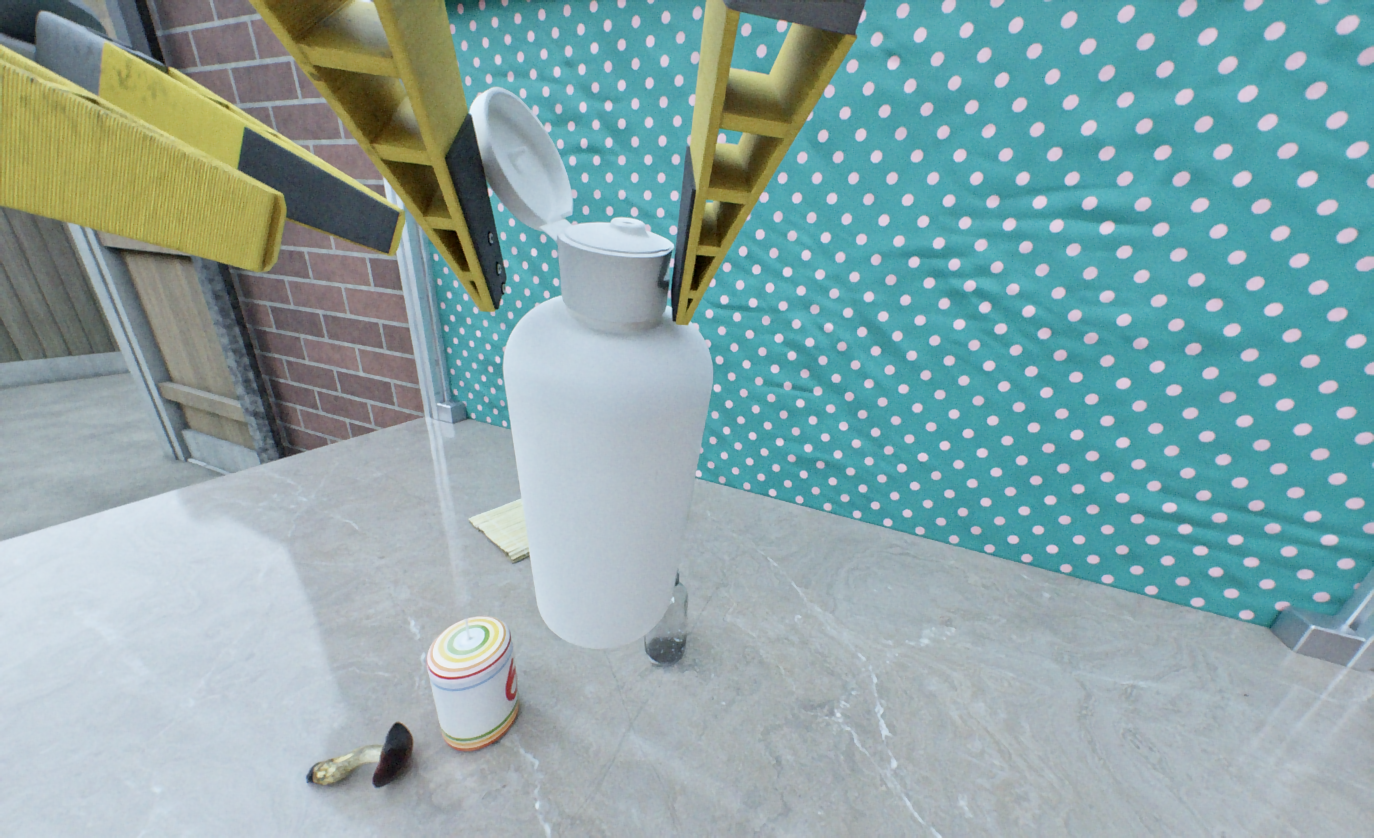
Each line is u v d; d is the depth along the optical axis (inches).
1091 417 19.74
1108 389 19.18
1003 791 12.49
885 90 19.00
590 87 23.97
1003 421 21.15
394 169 3.49
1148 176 16.70
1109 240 17.68
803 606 18.81
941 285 20.42
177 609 16.37
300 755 12.09
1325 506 17.62
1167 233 16.97
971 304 20.19
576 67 23.93
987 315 20.08
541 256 28.64
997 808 12.08
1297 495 17.84
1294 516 18.08
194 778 11.41
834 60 3.02
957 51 17.71
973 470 22.37
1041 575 22.01
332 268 42.02
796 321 23.53
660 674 15.24
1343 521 17.54
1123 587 21.34
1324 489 17.47
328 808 11.02
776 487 27.12
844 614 18.54
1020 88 17.32
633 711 13.93
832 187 20.92
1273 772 13.54
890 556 22.61
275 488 24.52
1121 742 14.10
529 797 11.54
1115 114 16.53
